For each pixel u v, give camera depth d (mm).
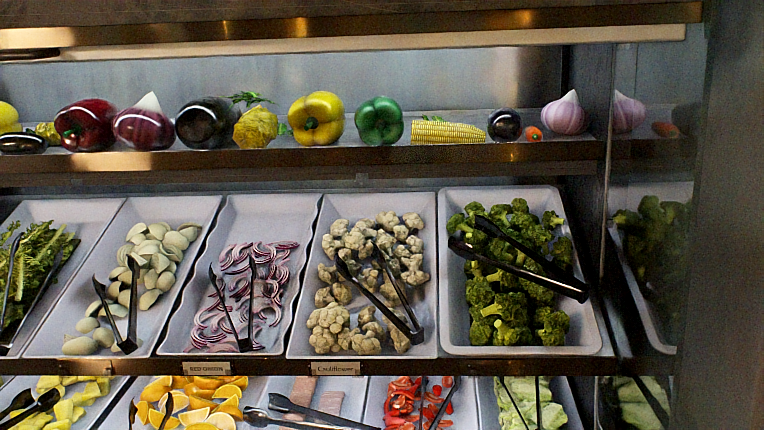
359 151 1170
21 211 1502
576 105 1213
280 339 1135
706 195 966
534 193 1417
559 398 1430
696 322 1013
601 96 1159
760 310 809
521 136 1245
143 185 1590
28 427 1361
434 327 1117
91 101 1253
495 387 1462
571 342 1107
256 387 1540
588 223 1279
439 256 1246
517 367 1090
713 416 956
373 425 1356
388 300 1204
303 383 1509
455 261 1281
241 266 1336
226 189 1580
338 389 1519
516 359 1088
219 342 1159
